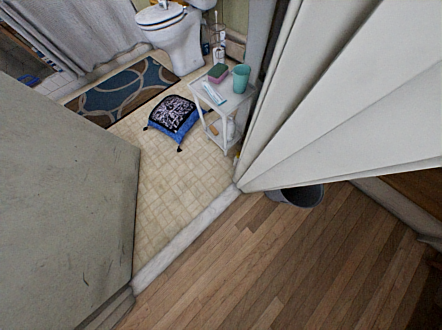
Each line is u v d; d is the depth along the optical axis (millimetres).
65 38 902
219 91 410
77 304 354
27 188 307
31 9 720
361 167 84
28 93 339
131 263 576
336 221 606
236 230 619
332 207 631
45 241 319
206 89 391
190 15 823
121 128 928
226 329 483
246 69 359
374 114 61
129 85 1109
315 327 469
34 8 734
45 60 936
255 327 481
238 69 364
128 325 503
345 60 50
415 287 492
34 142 335
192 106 828
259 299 513
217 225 633
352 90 55
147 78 1131
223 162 766
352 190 657
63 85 1079
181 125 772
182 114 783
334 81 58
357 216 608
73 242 379
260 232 609
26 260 281
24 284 270
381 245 556
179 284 548
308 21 56
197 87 425
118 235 541
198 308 513
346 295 499
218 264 569
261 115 128
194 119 836
